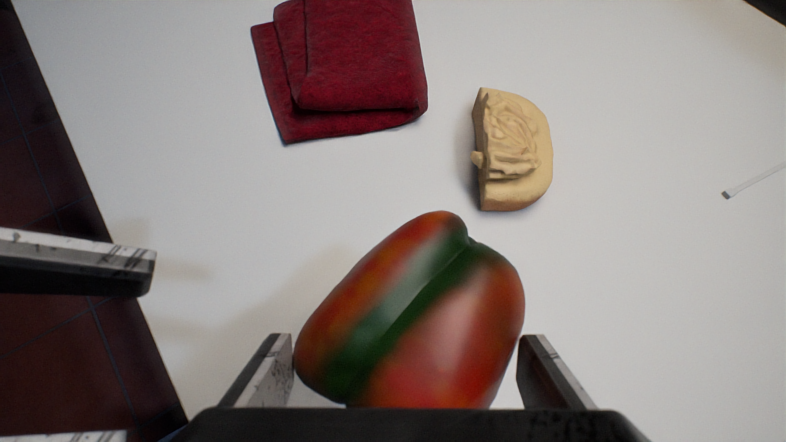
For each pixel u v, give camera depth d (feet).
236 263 1.213
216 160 1.377
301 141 1.419
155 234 1.251
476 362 0.469
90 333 3.516
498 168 1.194
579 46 1.656
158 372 3.384
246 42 1.634
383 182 1.349
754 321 1.161
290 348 0.530
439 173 1.369
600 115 1.495
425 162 1.388
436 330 0.469
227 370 1.079
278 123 1.426
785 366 1.107
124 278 0.411
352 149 1.407
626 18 1.739
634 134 1.458
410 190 1.337
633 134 1.457
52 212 4.037
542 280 1.206
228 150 1.396
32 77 4.826
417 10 1.739
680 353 1.118
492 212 1.306
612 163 1.399
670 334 1.141
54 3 1.720
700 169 1.394
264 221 1.277
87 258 0.395
